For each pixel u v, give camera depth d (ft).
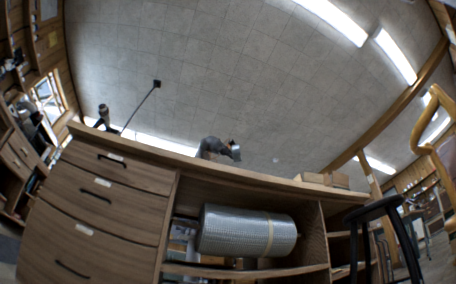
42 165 3.196
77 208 1.300
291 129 7.952
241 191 2.812
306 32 4.505
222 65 5.716
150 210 1.711
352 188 13.127
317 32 4.431
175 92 6.645
